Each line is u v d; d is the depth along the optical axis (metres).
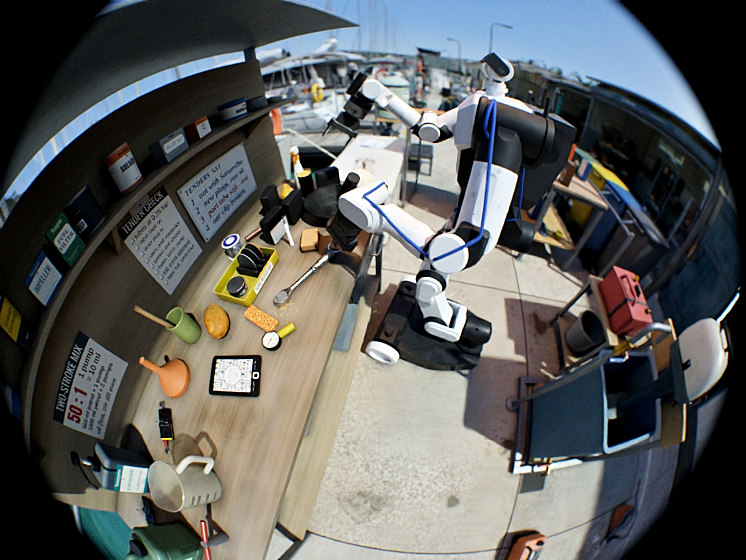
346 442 1.114
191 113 0.487
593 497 0.528
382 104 0.691
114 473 0.176
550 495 0.698
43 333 0.104
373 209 0.493
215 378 0.524
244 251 0.717
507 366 1.318
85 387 0.252
